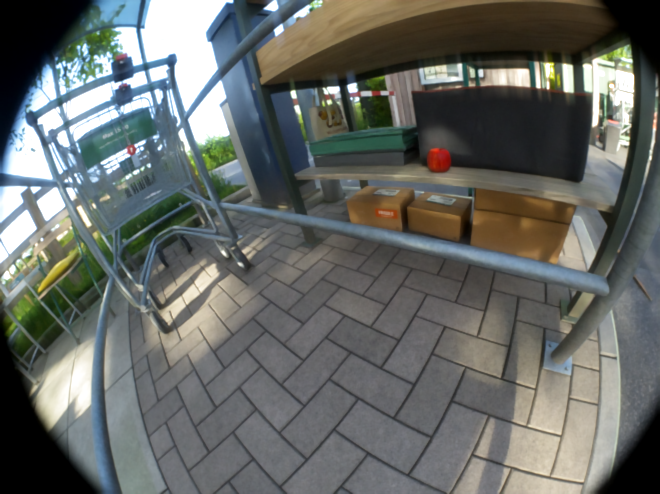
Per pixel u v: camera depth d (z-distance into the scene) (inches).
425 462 11.41
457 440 12.21
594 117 69.83
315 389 19.37
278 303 31.41
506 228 25.36
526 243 24.38
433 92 20.36
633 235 6.21
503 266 13.89
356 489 10.50
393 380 18.68
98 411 7.18
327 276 34.42
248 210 36.92
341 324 26.09
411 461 11.78
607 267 12.02
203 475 11.00
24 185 7.57
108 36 35.58
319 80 35.26
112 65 11.70
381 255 36.04
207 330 28.73
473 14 10.43
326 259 38.41
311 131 50.82
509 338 18.48
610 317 13.97
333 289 31.66
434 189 54.47
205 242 58.98
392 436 14.05
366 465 12.24
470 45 19.52
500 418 12.52
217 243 44.43
